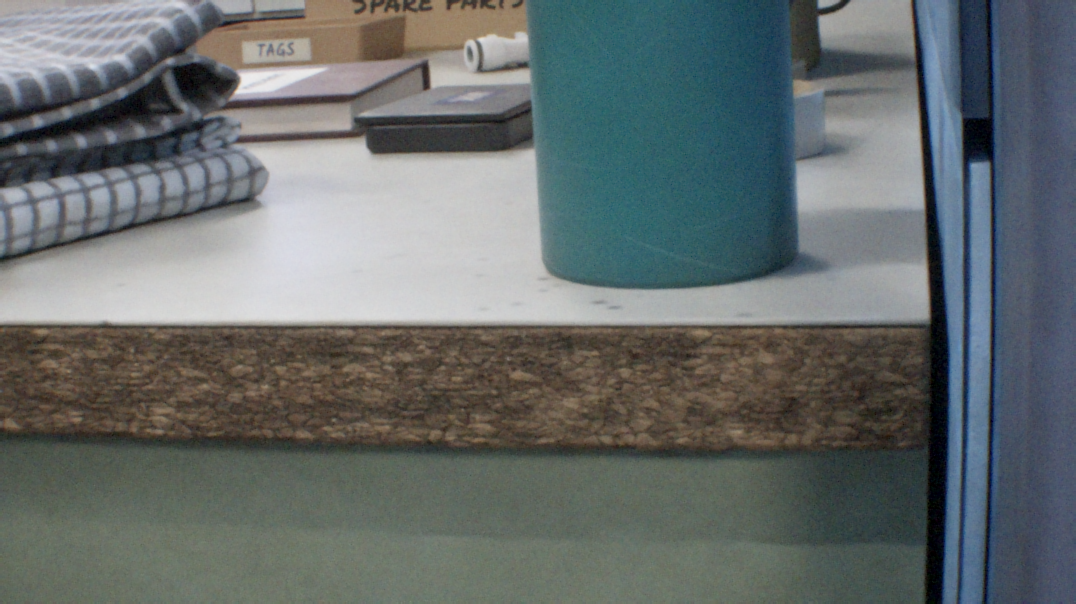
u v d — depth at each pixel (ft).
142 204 1.812
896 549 1.321
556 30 1.376
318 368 1.368
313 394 1.375
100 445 1.477
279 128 2.473
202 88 1.918
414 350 1.344
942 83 1.470
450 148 2.224
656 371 1.299
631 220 1.375
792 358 1.270
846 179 1.844
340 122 2.455
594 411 1.319
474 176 2.021
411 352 1.345
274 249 1.660
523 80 3.077
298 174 2.134
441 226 1.720
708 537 1.357
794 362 1.271
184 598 1.495
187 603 1.495
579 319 1.307
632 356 1.301
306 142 2.434
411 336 1.342
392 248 1.625
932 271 2.352
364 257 1.591
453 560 1.418
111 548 1.501
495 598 1.417
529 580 1.405
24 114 1.711
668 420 1.306
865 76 2.838
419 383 1.349
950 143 1.173
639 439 1.316
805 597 1.349
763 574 1.353
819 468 1.320
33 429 1.453
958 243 1.015
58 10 2.092
